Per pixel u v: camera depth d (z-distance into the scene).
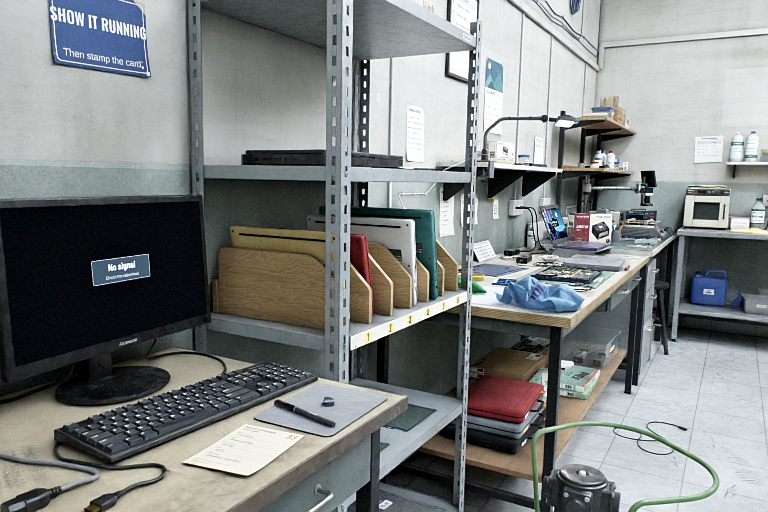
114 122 1.233
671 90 4.855
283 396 1.093
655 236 3.963
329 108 1.199
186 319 1.231
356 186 2.035
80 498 0.738
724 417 3.064
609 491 1.110
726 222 4.485
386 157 1.511
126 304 1.094
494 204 3.206
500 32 3.083
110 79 1.218
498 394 2.235
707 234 4.321
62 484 0.770
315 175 1.236
